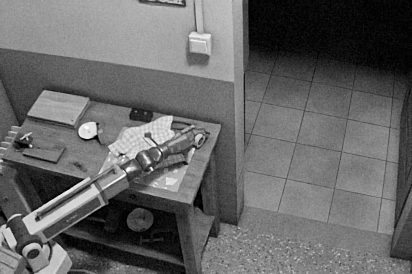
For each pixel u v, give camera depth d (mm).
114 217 2891
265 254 3032
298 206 3230
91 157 2437
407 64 4015
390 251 2990
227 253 3048
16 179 2675
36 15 2352
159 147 2186
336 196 3261
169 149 2201
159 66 2385
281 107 3760
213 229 3054
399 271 2902
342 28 4319
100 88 2606
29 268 2066
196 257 2699
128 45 2341
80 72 2560
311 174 3378
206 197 2835
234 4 2063
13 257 1663
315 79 3931
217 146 2677
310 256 3007
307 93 3839
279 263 2990
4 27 2471
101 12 2237
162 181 2332
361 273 2914
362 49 4140
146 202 2417
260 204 3253
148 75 2444
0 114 2850
